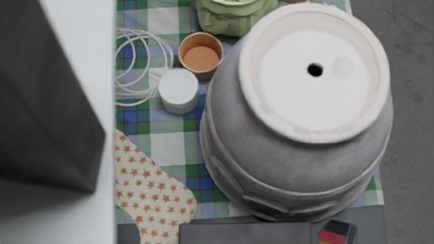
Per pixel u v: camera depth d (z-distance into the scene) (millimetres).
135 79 989
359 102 700
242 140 748
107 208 444
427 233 1714
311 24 740
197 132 953
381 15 1996
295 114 695
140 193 915
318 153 708
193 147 944
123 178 924
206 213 905
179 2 1043
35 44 278
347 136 680
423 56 1936
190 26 1025
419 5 2011
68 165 373
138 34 1018
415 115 1857
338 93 705
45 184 441
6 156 376
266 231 829
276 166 739
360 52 725
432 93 1885
